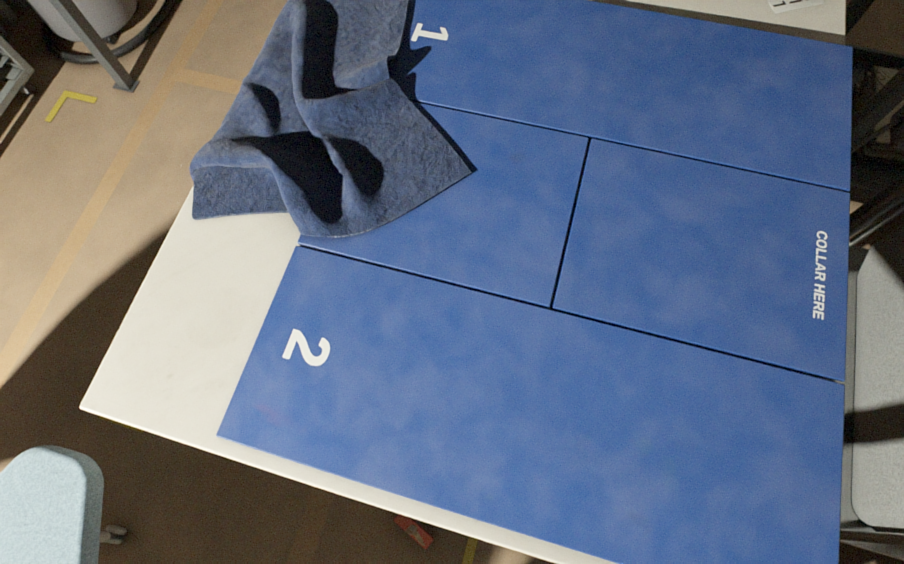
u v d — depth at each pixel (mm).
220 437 554
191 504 1381
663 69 696
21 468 572
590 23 731
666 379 552
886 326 1204
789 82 679
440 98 697
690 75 691
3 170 1772
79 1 1753
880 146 1420
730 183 630
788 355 554
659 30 721
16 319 1579
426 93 701
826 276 583
